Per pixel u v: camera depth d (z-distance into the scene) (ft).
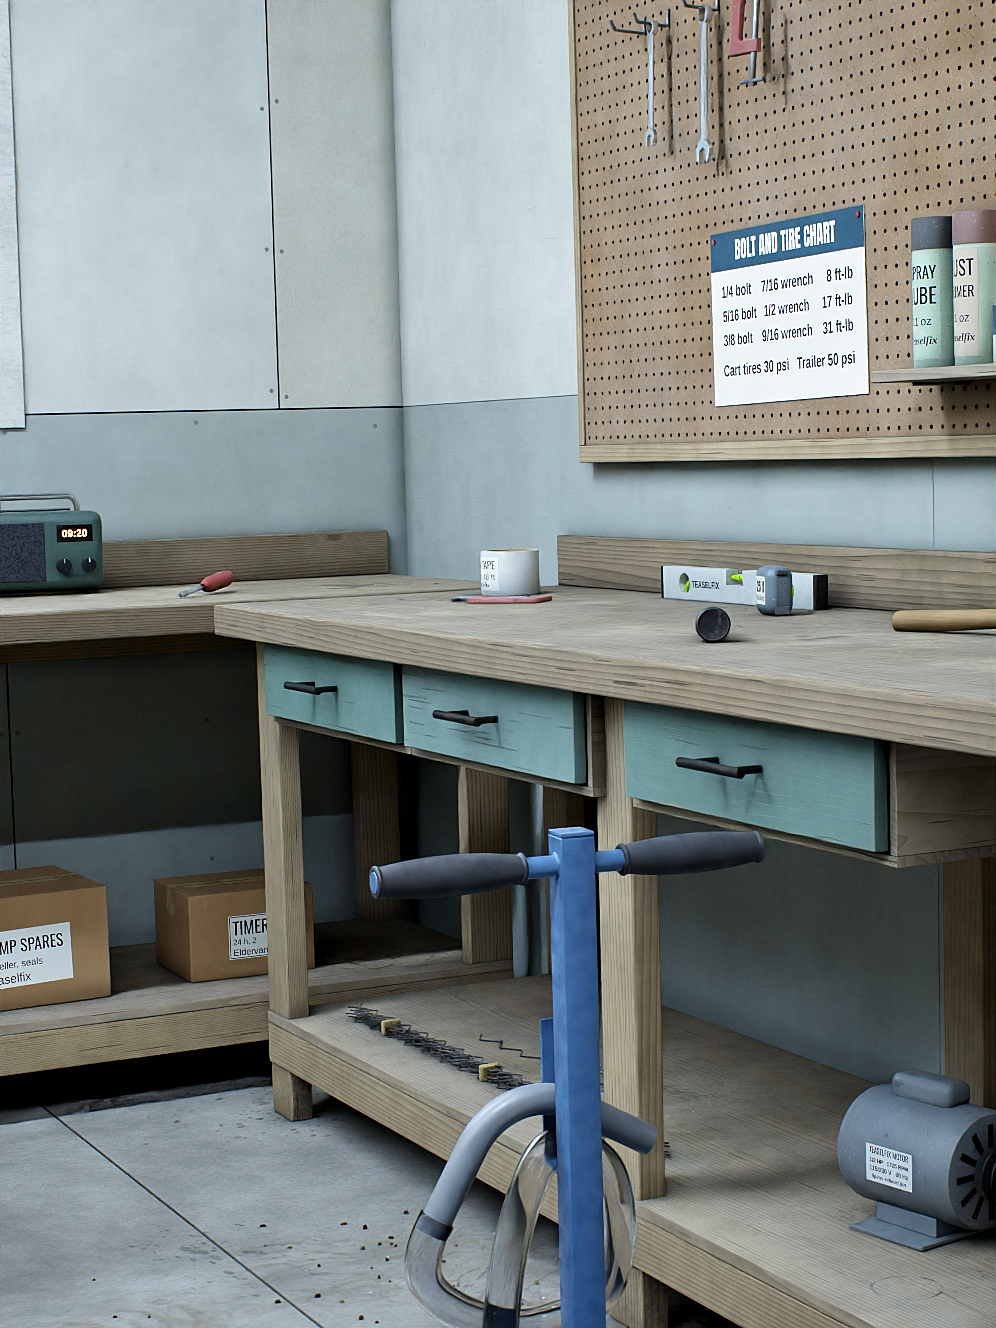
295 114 16.212
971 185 10.914
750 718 8.829
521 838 15.487
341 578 16.198
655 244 13.390
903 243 11.390
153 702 16.029
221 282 16.057
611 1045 10.374
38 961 14.193
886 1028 12.064
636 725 9.763
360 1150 13.187
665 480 13.634
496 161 15.216
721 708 8.995
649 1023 10.210
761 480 12.765
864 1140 9.754
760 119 12.391
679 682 9.252
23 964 14.149
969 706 7.679
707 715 9.276
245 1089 14.526
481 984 14.499
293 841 13.674
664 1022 13.413
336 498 16.513
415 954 15.418
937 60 11.072
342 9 16.313
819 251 11.988
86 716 15.833
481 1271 11.181
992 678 8.335
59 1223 12.047
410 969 14.974
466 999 14.113
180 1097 14.381
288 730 13.620
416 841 16.919
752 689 8.799
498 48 15.097
